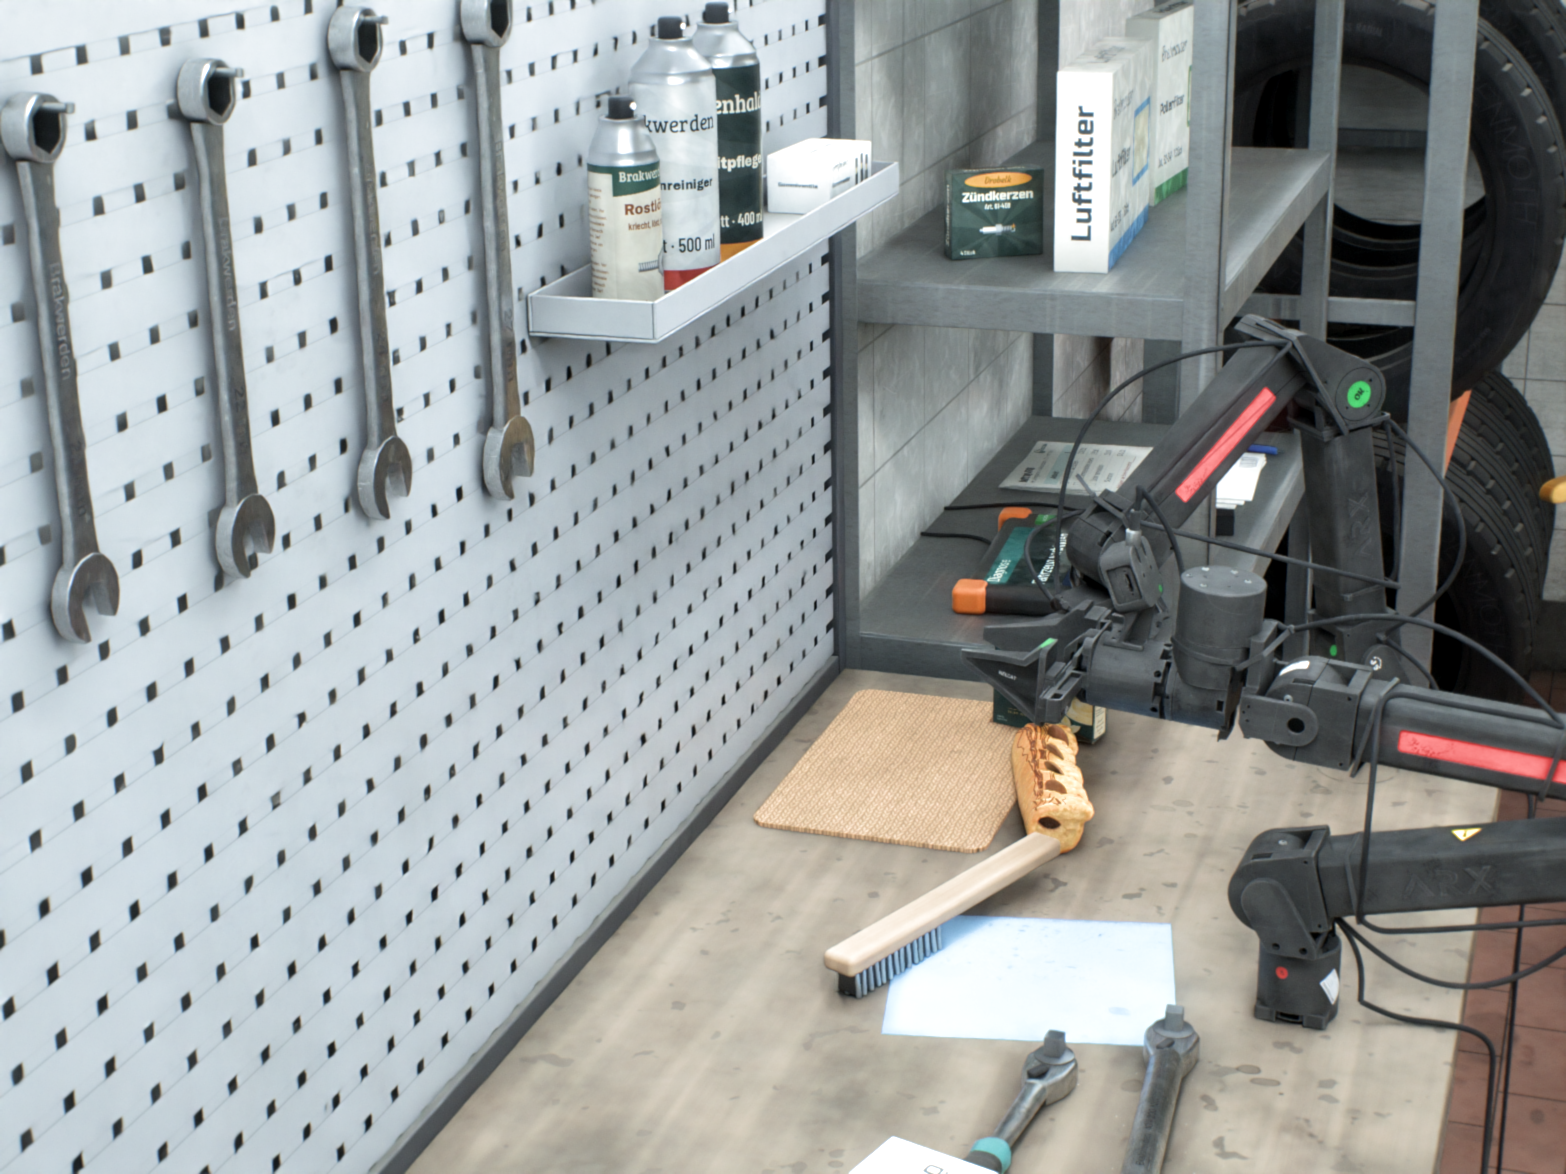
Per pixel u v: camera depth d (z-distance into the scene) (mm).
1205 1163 1678
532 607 1817
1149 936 1991
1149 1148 1647
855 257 2481
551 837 1888
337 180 1486
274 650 1466
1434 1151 1688
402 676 1627
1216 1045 1827
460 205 1646
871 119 2584
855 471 2555
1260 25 3486
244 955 1466
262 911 1480
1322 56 3141
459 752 1720
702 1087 1784
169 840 1375
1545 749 1709
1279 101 4620
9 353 1199
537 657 1832
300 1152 1553
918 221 2771
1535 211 3443
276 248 1426
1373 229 4641
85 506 1245
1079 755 2343
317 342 1481
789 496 2362
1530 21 4026
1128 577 1804
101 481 1282
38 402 1225
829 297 2423
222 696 1415
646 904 2063
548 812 1878
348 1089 1608
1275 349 2141
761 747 2331
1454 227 3206
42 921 1267
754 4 2149
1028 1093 1734
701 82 1825
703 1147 1709
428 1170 1688
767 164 2164
